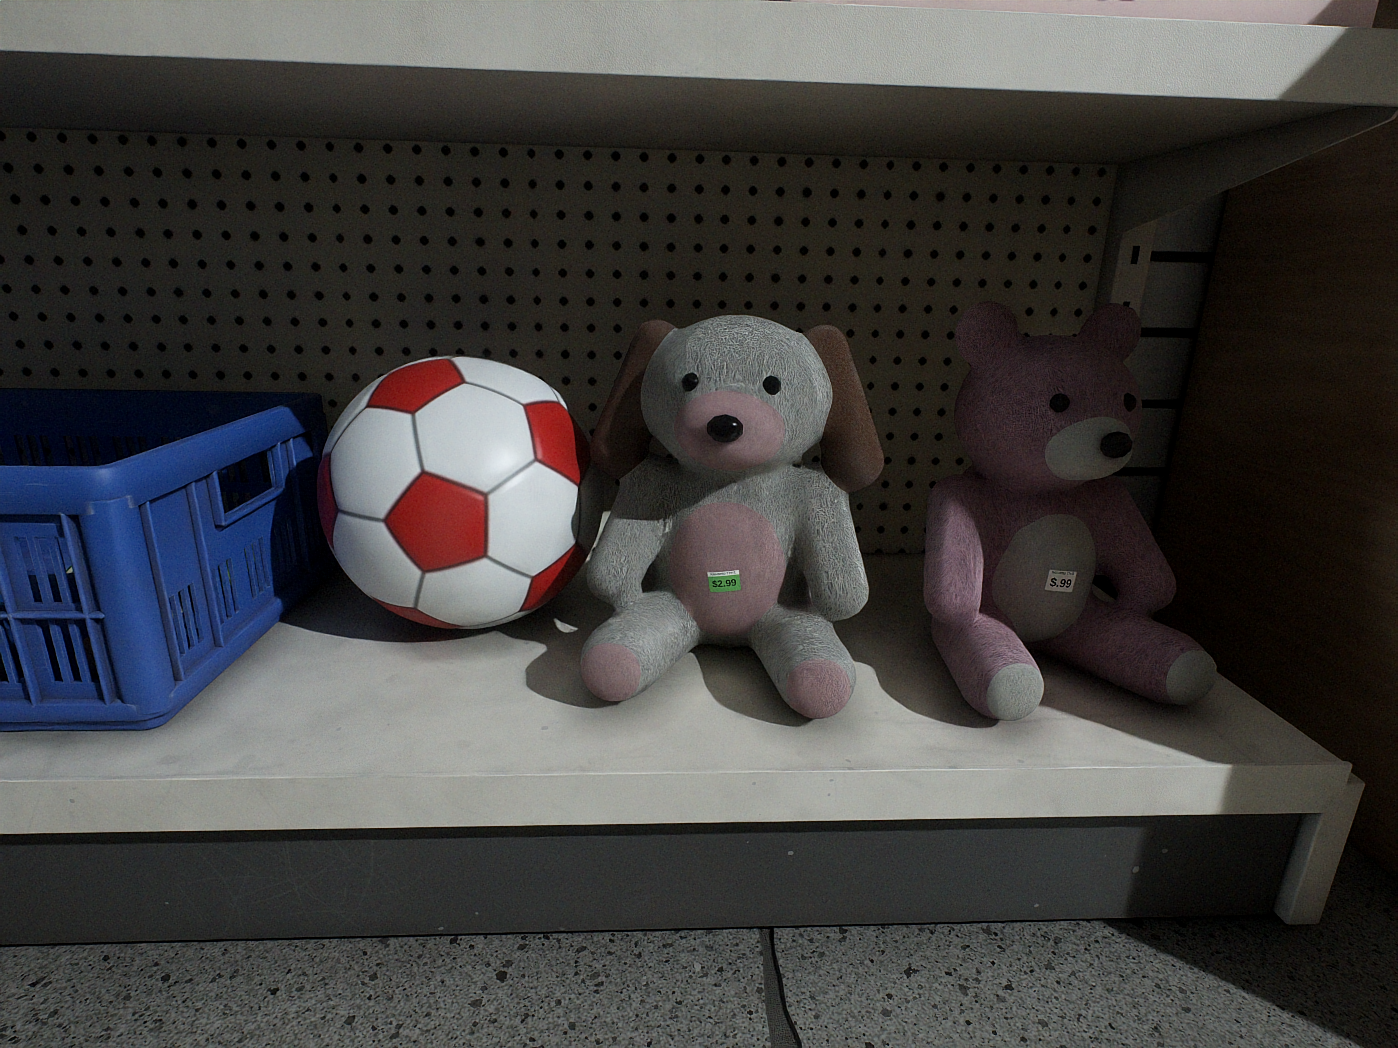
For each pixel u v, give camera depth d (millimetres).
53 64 452
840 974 505
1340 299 648
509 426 542
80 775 444
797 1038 463
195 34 381
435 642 613
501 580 553
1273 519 717
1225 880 534
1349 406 639
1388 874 604
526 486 540
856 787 466
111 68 458
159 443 709
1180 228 796
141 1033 455
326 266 722
